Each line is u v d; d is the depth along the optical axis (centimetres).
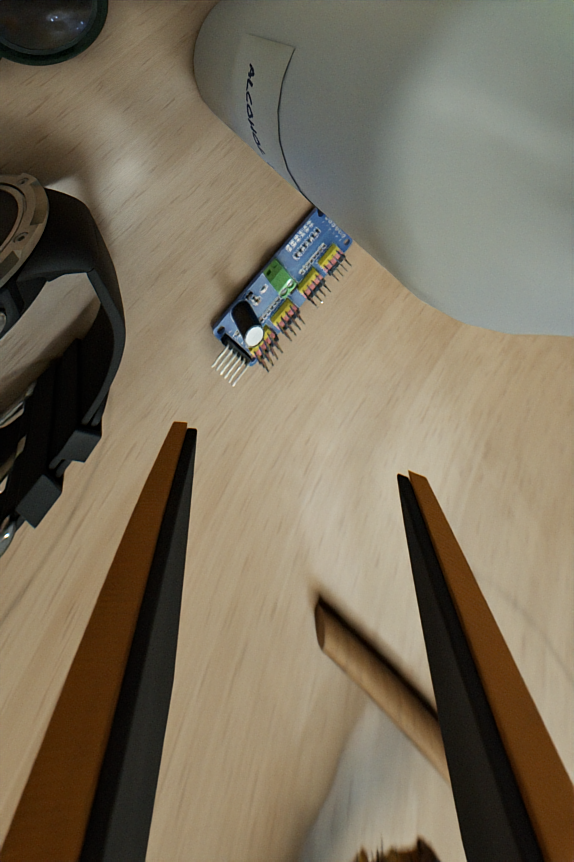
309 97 8.4
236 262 17.6
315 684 20.2
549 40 6.3
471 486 23.3
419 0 7.7
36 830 5.9
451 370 22.7
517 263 5.9
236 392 18.2
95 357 14.2
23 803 6.0
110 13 14.7
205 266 17.1
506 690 6.9
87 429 13.4
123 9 14.8
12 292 10.3
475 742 6.9
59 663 16.6
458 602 7.3
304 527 19.9
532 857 6.4
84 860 5.9
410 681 21.9
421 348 21.9
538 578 24.5
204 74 14.5
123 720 6.3
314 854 20.3
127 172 15.5
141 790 7.2
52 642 16.5
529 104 5.9
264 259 18.0
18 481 13.5
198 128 16.3
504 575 23.8
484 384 23.6
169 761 18.2
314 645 20.2
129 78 15.2
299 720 20.0
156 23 15.3
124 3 14.8
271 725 19.6
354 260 19.8
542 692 24.2
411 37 6.9
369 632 21.1
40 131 14.3
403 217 6.4
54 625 16.4
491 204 5.9
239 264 17.6
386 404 21.3
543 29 6.4
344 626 20.6
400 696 21.2
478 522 23.4
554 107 5.8
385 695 20.8
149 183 15.8
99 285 12.1
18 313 10.4
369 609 21.2
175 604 8.1
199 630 18.3
